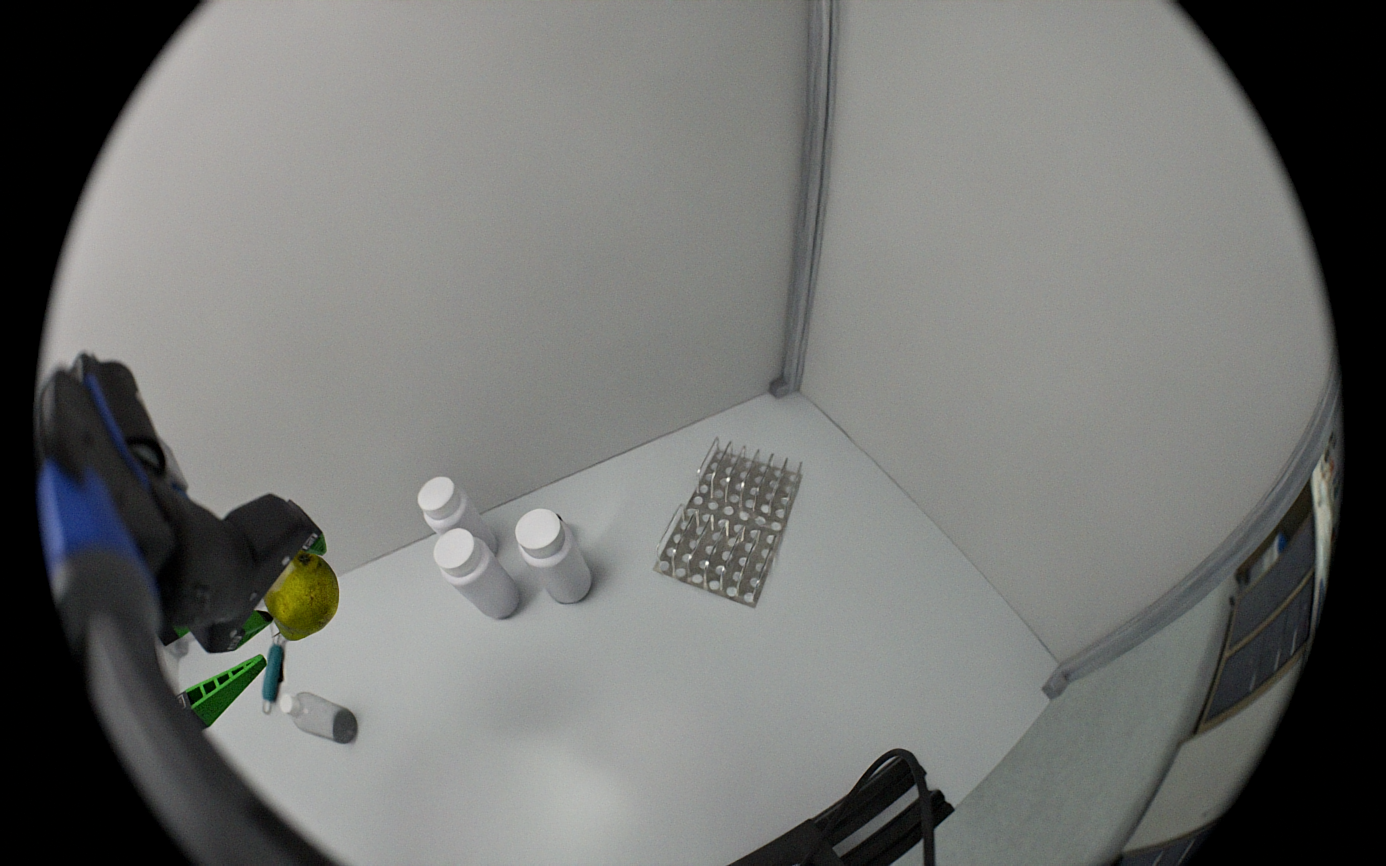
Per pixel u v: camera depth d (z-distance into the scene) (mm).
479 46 304
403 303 449
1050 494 452
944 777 409
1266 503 147
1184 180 166
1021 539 516
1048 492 455
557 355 614
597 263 552
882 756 273
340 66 238
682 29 381
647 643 575
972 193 402
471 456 645
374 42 241
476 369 559
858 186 551
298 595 236
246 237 285
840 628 574
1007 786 877
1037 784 848
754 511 716
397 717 480
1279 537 698
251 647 509
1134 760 748
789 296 764
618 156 466
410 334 478
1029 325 410
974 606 571
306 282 362
